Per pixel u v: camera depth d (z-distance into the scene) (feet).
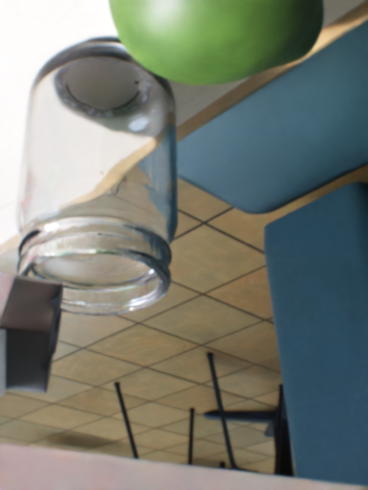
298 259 3.330
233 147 3.043
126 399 10.742
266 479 0.363
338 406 2.975
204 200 6.153
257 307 8.035
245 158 3.111
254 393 10.613
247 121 2.898
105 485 0.344
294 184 3.288
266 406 11.165
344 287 3.109
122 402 9.987
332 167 3.180
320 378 3.074
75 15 1.170
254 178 3.241
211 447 13.240
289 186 3.301
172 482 0.352
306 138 2.999
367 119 2.901
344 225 3.196
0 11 1.160
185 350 9.103
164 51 0.943
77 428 12.012
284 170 3.192
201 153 3.074
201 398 10.767
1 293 0.472
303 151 3.076
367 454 2.826
